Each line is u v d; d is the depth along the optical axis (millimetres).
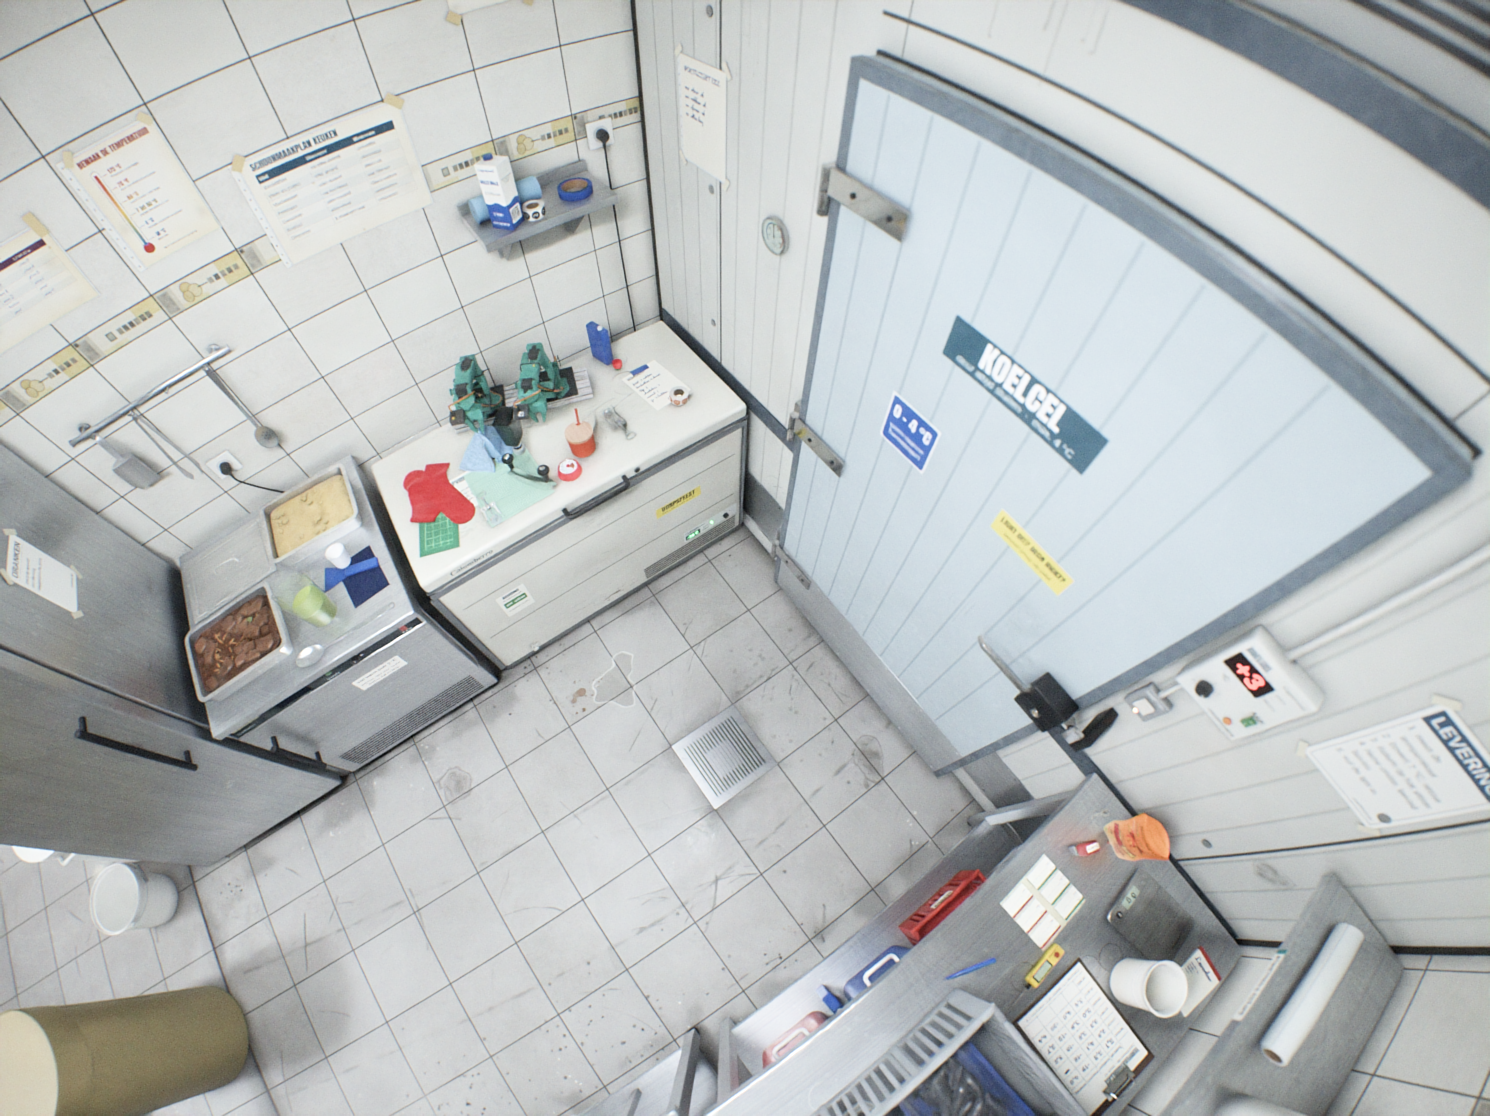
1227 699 931
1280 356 588
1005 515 1192
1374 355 529
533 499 1800
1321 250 532
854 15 869
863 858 2102
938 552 1473
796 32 989
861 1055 1094
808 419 1667
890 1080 968
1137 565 955
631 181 1777
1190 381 712
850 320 1277
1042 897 1254
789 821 2166
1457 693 588
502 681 2396
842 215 1108
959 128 787
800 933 1970
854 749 2304
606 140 1576
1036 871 1283
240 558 1628
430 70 1174
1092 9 582
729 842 2124
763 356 1837
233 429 1521
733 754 2287
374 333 1627
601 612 2506
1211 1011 1096
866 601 1971
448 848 2063
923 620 1714
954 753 1990
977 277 931
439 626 1826
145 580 1436
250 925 1844
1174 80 561
